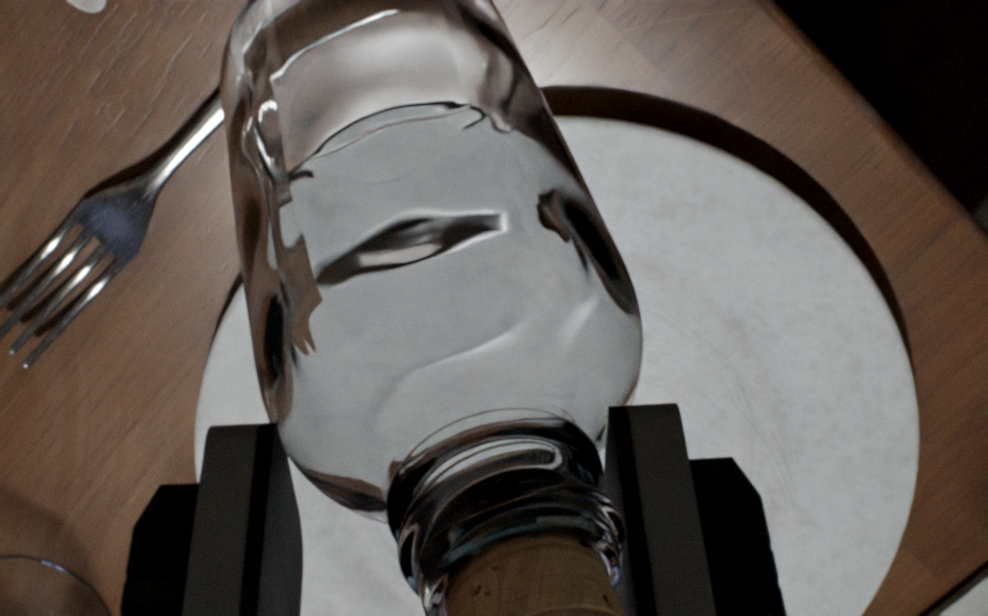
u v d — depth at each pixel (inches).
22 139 17.44
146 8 16.78
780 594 4.71
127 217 17.46
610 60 16.92
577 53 16.90
